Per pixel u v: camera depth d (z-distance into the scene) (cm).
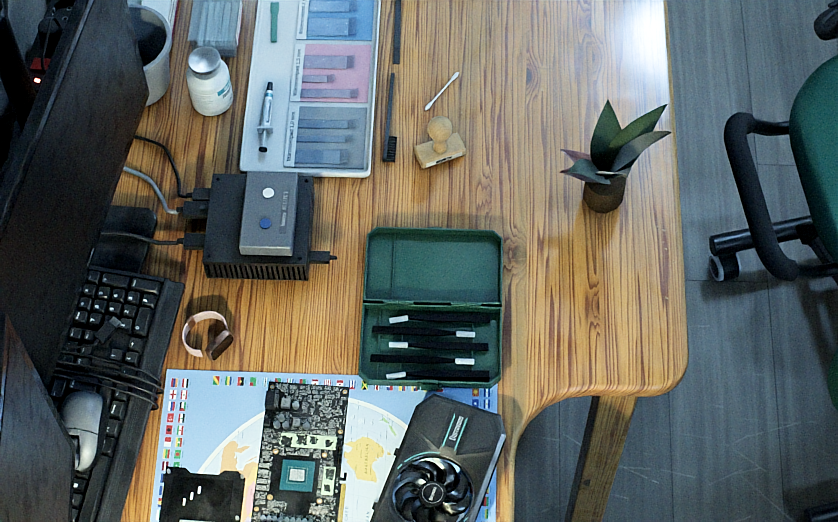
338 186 200.0
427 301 190.2
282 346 188.8
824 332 271.8
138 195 199.5
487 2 214.8
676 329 189.8
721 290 276.1
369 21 212.6
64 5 211.6
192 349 186.4
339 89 207.0
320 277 193.5
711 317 273.4
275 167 201.1
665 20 213.4
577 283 193.0
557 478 258.6
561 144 203.1
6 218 155.2
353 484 179.8
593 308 191.2
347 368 187.3
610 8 214.3
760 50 302.5
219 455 181.6
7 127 214.2
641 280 193.1
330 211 198.2
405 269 193.7
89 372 184.1
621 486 257.8
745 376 267.7
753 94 297.2
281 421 183.3
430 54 210.4
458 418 181.4
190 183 200.4
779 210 284.3
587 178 193.0
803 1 308.7
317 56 209.5
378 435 182.8
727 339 271.3
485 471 178.1
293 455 181.4
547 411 264.7
